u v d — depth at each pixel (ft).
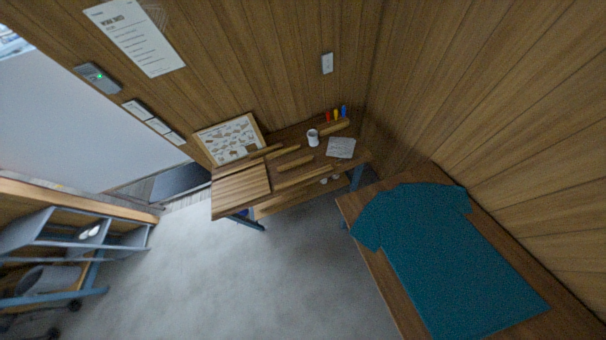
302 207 6.027
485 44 1.977
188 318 4.780
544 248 2.162
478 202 2.791
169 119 3.519
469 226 2.608
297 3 2.688
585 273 1.886
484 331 1.989
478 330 2.003
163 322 4.839
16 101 2.913
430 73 2.759
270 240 5.581
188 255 5.818
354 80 4.259
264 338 4.236
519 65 1.780
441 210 2.809
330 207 5.833
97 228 5.135
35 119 3.199
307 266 4.953
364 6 3.024
